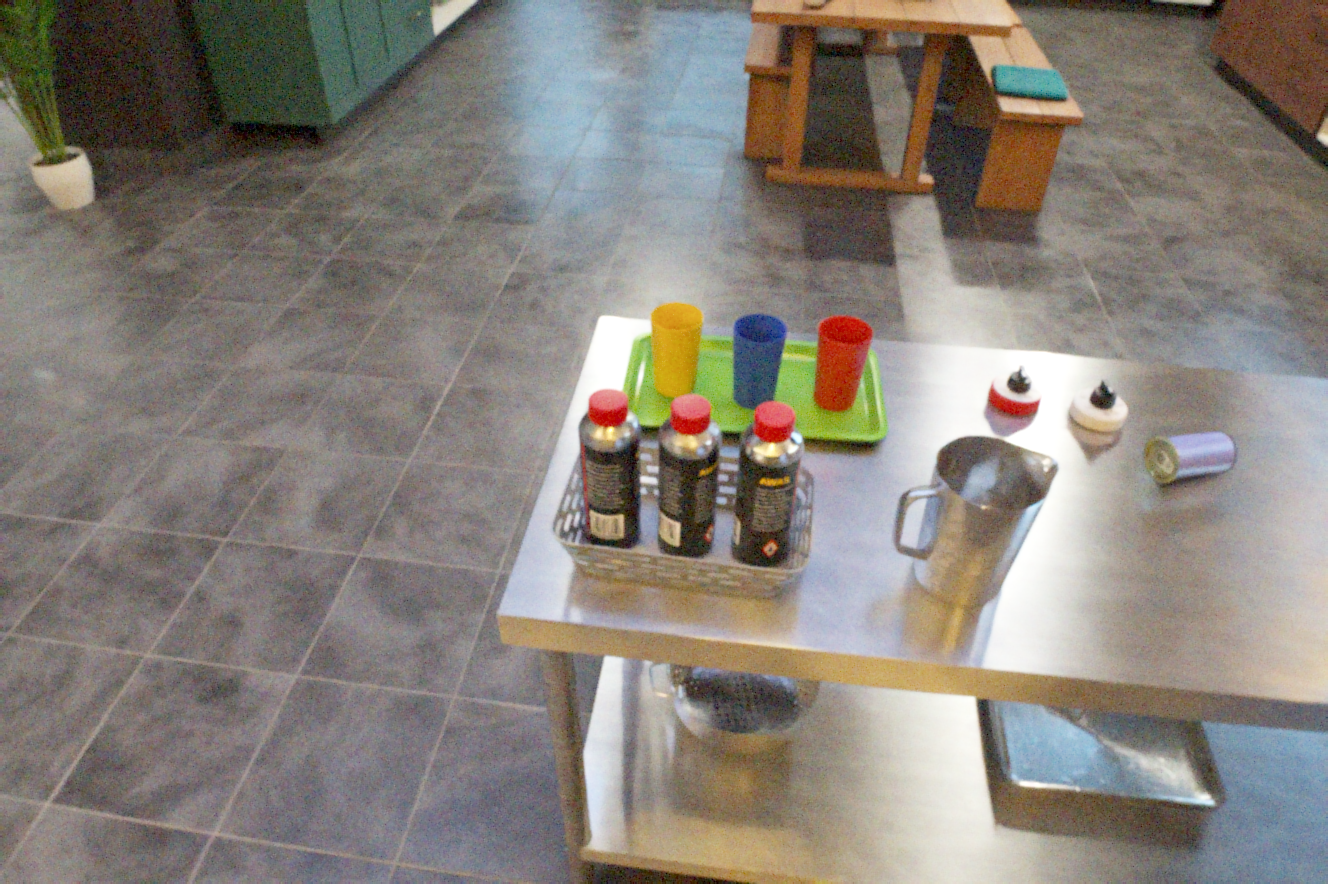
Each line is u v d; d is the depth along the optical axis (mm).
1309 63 4032
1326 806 1382
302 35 3629
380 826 1554
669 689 1552
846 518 1041
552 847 1531
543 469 2291
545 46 5157
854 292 3000
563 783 1204
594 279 3048
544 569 975
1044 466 897
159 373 2603
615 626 916
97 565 2016
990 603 944
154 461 2299
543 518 1036
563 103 4403
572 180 3682
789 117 3500
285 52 3686
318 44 3679
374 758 1656
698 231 3334
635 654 939
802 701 1508
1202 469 1072
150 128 3615
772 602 943
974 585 913
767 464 867
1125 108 4487
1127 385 1254
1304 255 3271
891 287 3029
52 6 3163
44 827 1534
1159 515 1050
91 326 2799
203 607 1928
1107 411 1168
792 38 3816
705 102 4434
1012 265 3164
